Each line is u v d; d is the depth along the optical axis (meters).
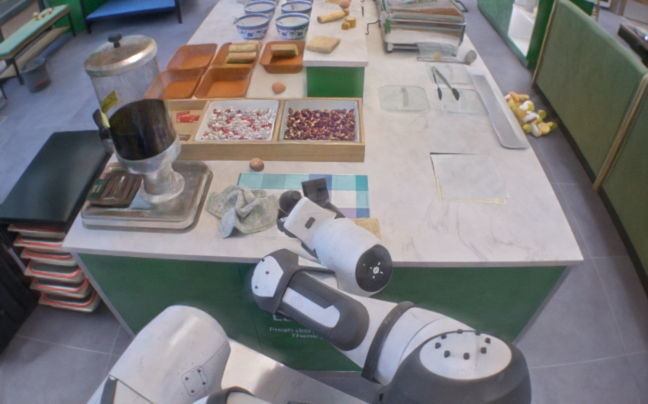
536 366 1.586
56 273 1.594
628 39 2.694
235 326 1.308
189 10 4.732
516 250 1.023
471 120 1.448
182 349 0.409
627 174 2.005
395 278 1.077
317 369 1.547
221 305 1.216
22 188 1.554
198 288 1.156
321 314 0.501
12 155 2.722
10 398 1.432
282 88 1.502
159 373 0.386
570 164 2.548
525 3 3.608
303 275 0.559
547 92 2.999
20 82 3.575
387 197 1.168
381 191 1.186
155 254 1.038
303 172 1.248
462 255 1.017
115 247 1.044
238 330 1.328
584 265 1.954
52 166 1.654
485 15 4.545
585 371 1.538
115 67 0.787
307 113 1.411
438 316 0.451
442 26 1.710
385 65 1.750
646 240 1.810
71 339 1.688
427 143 1.347
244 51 1.715
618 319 1.704
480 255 1.016
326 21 1.585
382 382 0.452
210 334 0.438
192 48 1.838
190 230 1.083
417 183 1.209
